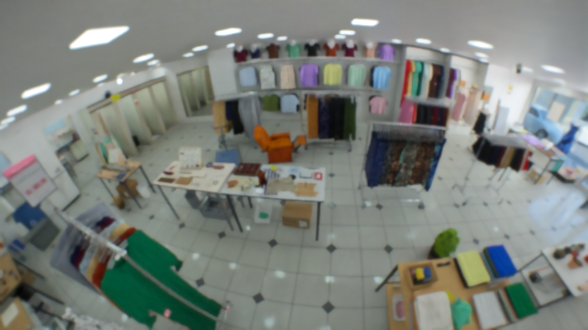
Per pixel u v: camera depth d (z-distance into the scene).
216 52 4.899
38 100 1.028
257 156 4.363
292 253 2.312
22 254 1.595
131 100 4.683
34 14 0.142
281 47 4.887
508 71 3.497
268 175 2.347
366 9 0.830
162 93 6.119
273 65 5.170
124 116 5.100
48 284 1.360
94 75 1.398
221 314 1.628
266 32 2.116
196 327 1.094
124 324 1.298
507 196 2.452
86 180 3.957
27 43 0.203
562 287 0.765
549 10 0.187
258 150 4.592
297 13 1.024
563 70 0.740
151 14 0.479
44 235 1.895
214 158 4.426
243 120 4.342
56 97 1.549
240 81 5.660
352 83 4.824
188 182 2.286
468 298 0.907
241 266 2.167
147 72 5.755
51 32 0.233
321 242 2.422
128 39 0.687
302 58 4.729
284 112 5.768
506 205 2.287
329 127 4.063
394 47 4.300
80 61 0.635
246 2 0.658
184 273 2.031
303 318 1.600
